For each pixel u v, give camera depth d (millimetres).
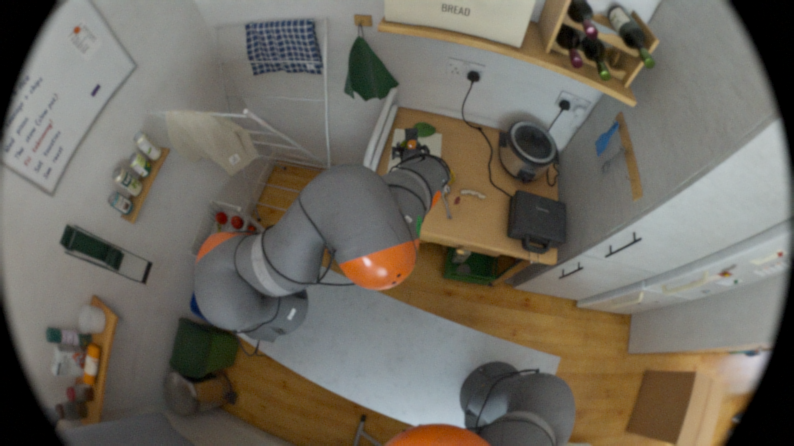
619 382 1381
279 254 466
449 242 1124
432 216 1089
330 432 1360
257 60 1091
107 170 701
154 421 606
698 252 595
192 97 1070
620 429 1224
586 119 979
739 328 605
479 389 736
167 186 1070
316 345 891
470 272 1749
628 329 1533
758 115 193
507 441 291
